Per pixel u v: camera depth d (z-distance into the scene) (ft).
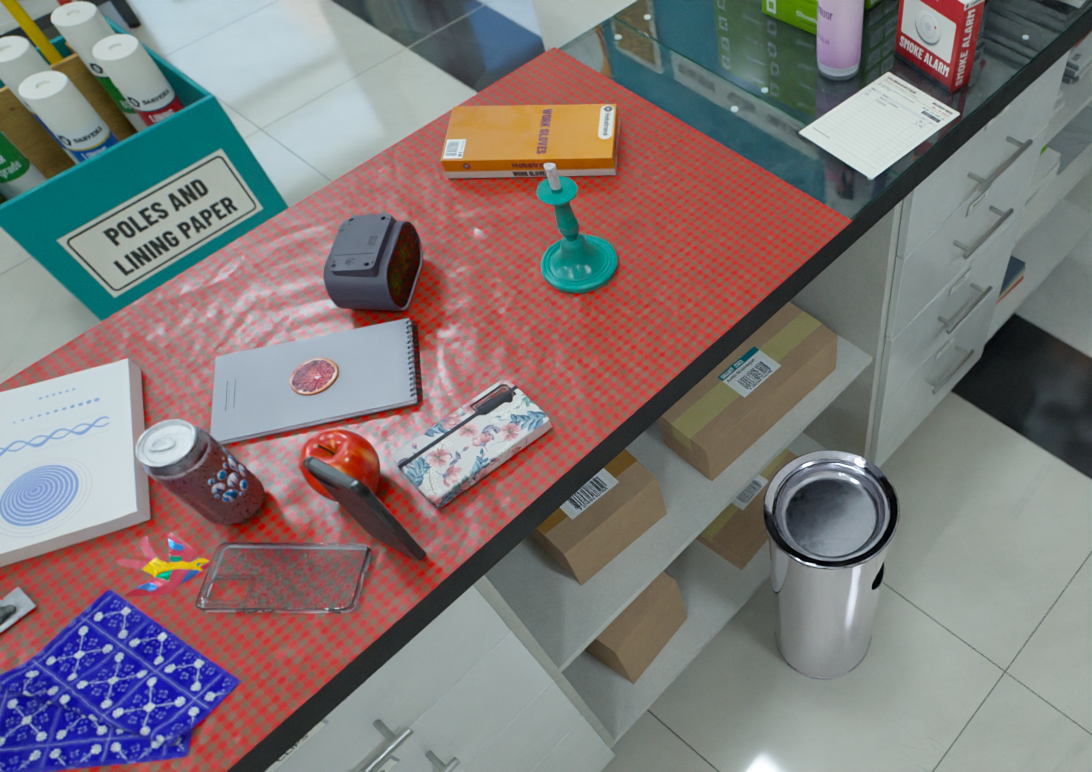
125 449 3.032
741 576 6.277
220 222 7.018
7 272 7.967
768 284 3.600
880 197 3.914
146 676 2.683
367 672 2.867
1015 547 6.864
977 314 6.554
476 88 9.479
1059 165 7.042
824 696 6.218
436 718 3.537
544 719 4.411
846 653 5.873
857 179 3.987
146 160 6.348
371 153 8.911
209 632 2.781
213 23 9.913
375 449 3.142
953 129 4.183
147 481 3.035
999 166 5.110
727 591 6.215
